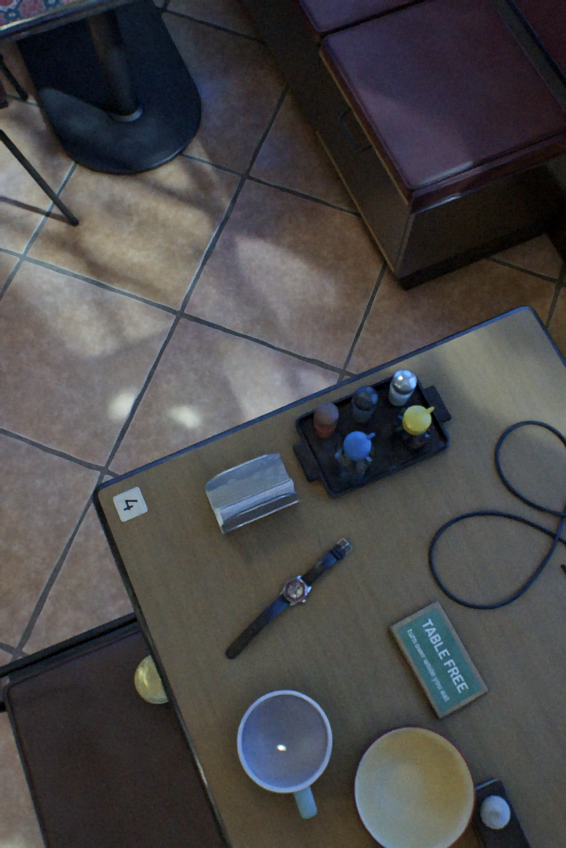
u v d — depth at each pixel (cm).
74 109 218.5
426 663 105.7
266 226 210.7
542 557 111.7
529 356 121.5
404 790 100.9
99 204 211.8
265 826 100.1
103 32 188.7
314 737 102.1
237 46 229.7
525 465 115.9
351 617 108.5
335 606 108.9
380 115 170.0
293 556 111.0
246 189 214.2
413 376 111.3
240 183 215.0
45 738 126.0
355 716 104.5
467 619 108.7
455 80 172.9
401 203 173.4
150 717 127.6
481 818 97.1
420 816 99.3
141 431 191.7
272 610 107.0
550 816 101.1
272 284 205.2
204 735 103.3
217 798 101.0
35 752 125.6
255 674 105.9
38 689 128.5
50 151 216.8
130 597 109.2
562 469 115.9
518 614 109.1
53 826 122.2
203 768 102.1
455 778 99.1
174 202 212.5
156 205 212.0
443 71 173.6
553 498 114.4
